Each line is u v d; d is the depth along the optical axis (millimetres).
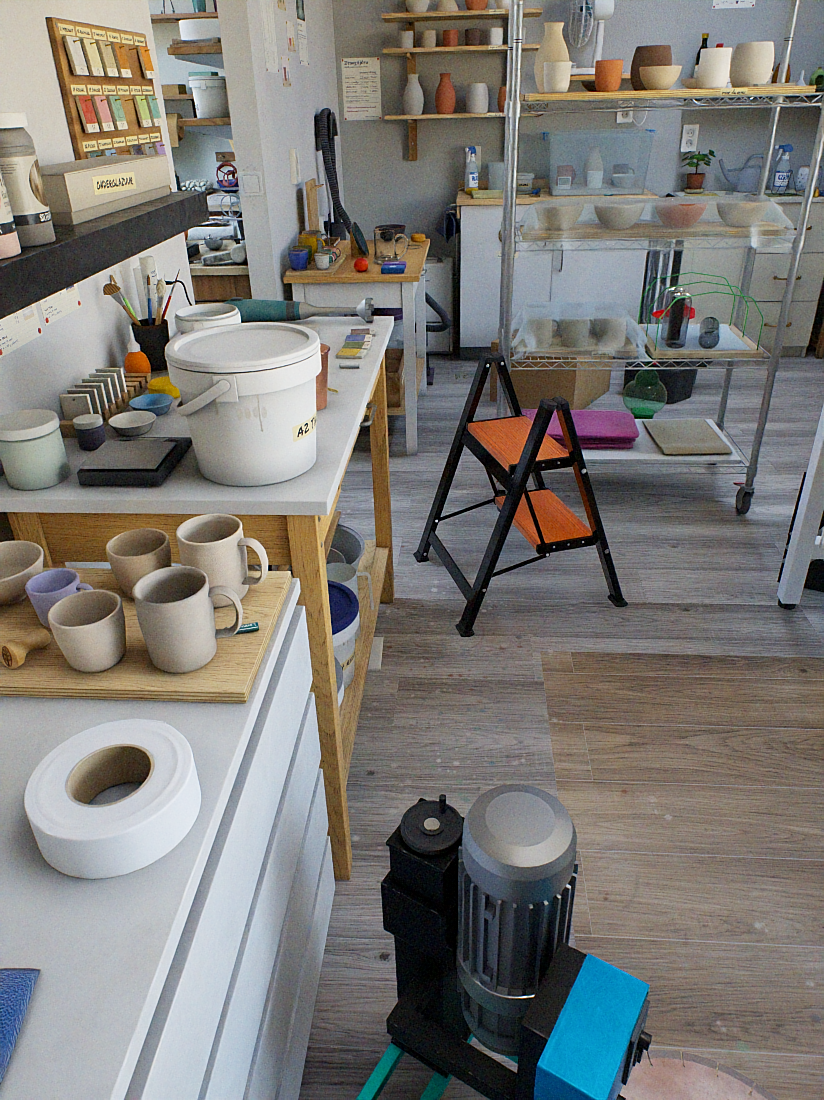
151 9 4245
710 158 4296
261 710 991
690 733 1917
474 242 4276
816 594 2426
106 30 1585
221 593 939
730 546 2693
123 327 1712
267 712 988
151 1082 626
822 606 2370
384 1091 1246
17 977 639
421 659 2197
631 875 1575
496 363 2419
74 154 1488
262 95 2817
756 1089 998
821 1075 1248
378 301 3138
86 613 990
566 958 912
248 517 1194
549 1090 820
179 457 1263
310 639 1290
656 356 2632
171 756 784
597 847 1635
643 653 2193
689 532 2785
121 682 943
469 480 3207
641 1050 880
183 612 908
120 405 1475
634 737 1910
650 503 2988
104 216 1161
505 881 874
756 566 2577
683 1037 1304
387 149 4497
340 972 1417
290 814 1115
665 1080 1010
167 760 779
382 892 1051
